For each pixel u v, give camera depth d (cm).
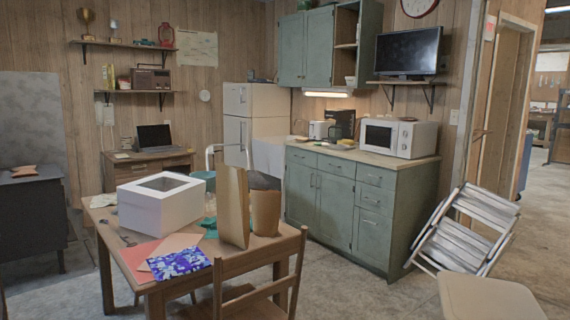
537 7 350.6
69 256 277.5
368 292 238.0
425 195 259.8
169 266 122.5
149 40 342.2
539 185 520.8
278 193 149.1
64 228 246.6
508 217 230.7
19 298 223.3
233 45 402.1
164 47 333.5
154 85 334.7
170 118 368.7
